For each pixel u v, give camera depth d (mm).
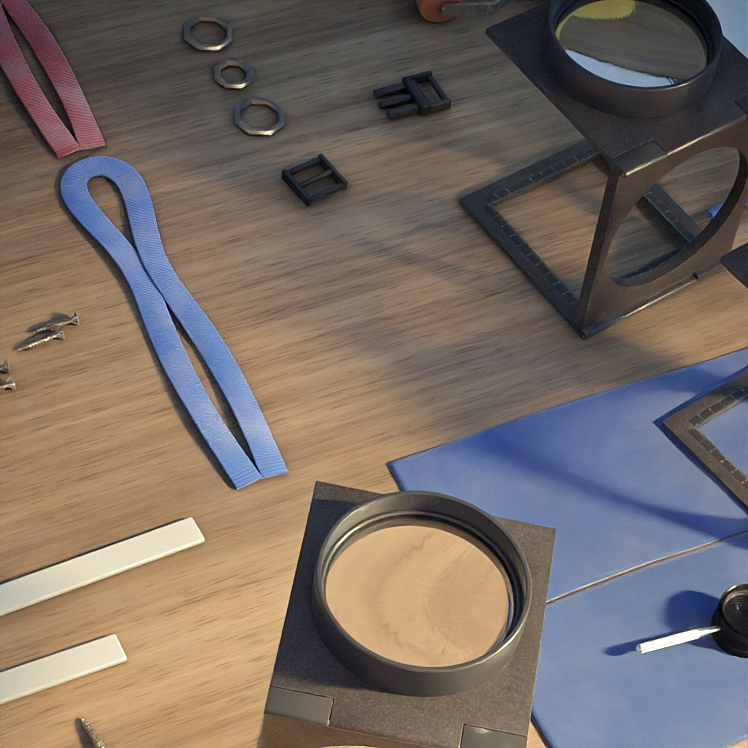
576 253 1467
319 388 1370
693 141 1310
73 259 1406
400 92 1531
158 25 1544
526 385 1394
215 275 1414
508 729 1055
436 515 1111
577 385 1400
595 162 1521
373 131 1510
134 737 1208
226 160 1475
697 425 1386
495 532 1101
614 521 1338
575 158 1508
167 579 1272
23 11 1529
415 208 1472
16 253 1403
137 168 1460
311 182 1467
